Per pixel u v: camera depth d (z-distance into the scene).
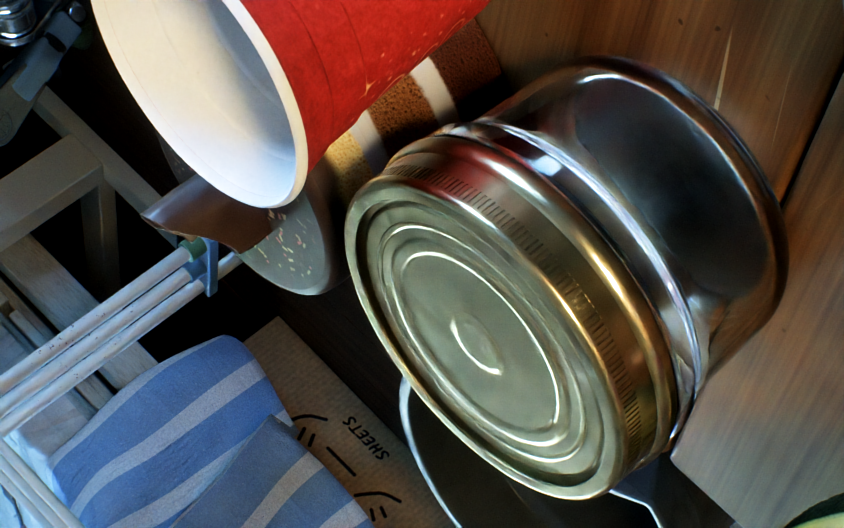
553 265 0.464
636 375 0.472
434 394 0.548
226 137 0.504
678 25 0.502
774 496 0.602
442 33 0.487
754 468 0.601
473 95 0.571
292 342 2.708
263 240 0.586
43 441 2.549
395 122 0.555
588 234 0.467
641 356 0.472
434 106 0.563
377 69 0.469
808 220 0.509
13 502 2.764
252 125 0.504
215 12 0.508
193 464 2.501
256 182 0.492
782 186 0.510
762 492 0.606
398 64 0.477
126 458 2.491
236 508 2.433
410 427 1.827
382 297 0.535
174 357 2.581
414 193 0.483
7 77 2.462
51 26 2.490
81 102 2.825
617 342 0.467
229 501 2.431
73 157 2.632
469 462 1.884
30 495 2.130
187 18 0.505
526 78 0.570
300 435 2.637
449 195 0.474
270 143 0.499
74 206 3.106
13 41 2.175
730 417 0.595
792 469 0.585
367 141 0.551
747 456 0.600
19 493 2.179
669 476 1.621
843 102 0.472
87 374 2.274
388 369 2.556
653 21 0.509
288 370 2.684
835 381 0.542
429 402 0.549
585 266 0.466
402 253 0.509
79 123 2.666
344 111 0.466
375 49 0.465
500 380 0.511
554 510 1.889
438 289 0.507
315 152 0.461
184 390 2.542
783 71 0.481
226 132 0.504
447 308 0.509
